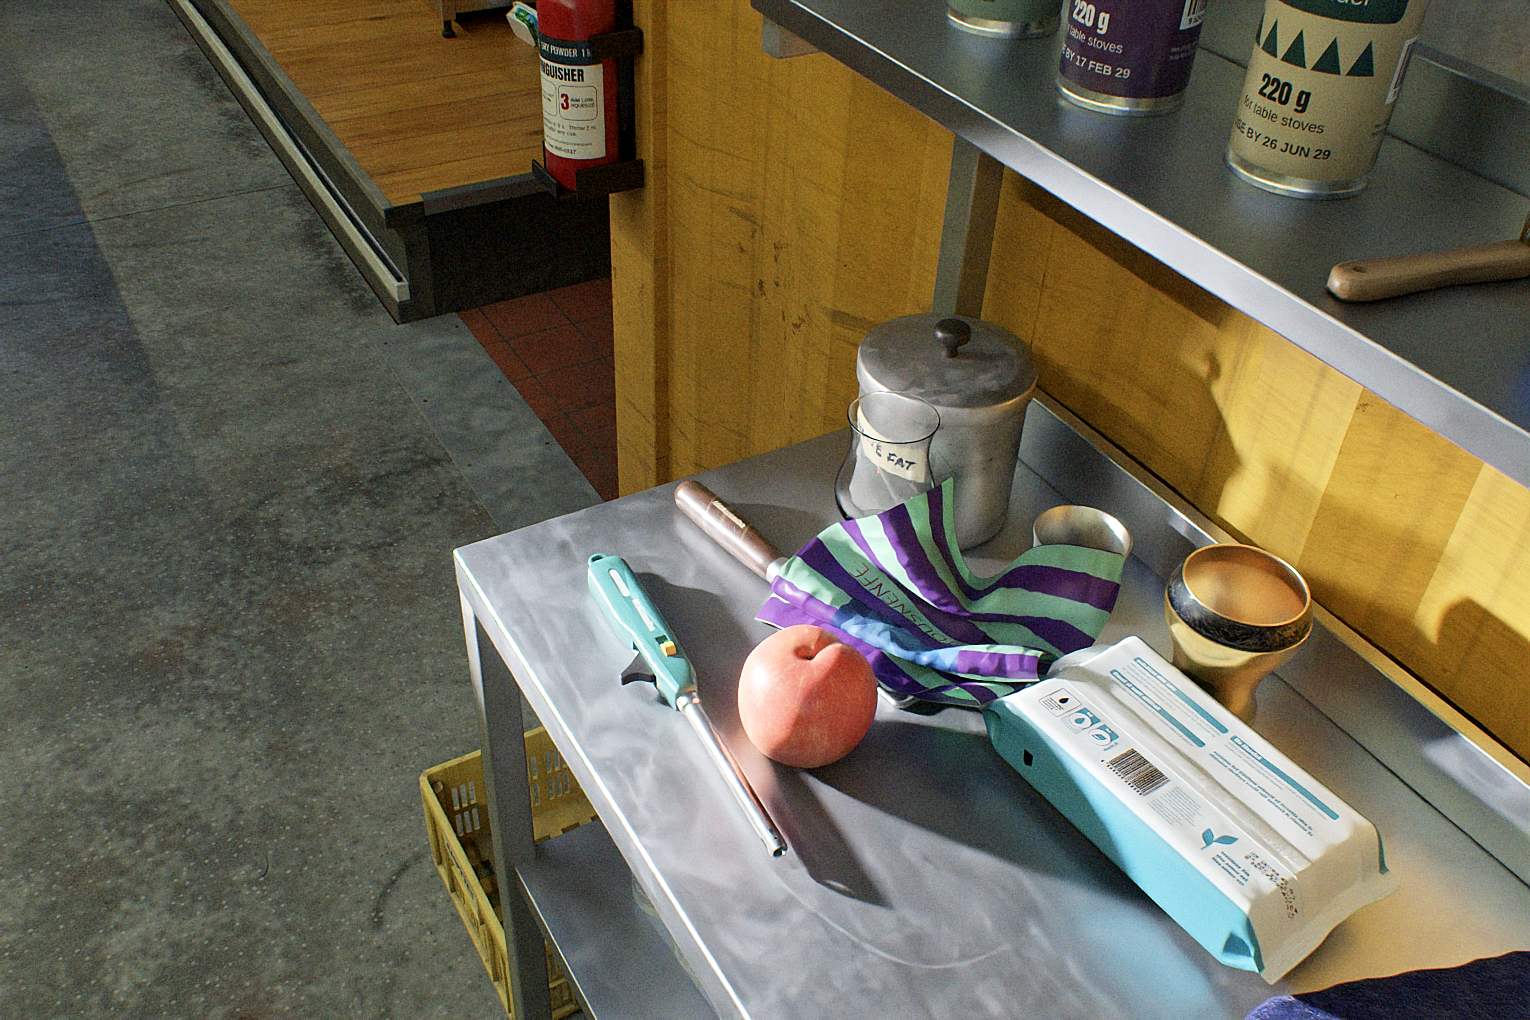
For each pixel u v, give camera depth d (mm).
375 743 1949
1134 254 991
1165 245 606
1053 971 729
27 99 3643
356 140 2912
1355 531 868
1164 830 736
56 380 2623
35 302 2842
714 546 992
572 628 919
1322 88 593
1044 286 1044
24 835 1800
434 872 1782
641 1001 1094
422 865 1790
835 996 712
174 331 2778
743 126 1432
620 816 799
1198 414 987
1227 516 945
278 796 1868
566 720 854
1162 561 978
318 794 1873
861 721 798
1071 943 743
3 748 1913
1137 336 1023
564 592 946
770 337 1537
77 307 2834
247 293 2907
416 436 2531
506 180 2787
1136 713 805
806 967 725
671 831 790
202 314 2834
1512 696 827
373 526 2324
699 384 1663
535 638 910
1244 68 755
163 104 3656
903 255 1253
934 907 757
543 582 954
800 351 1410
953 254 1038
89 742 1928
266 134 3499
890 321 997
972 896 764
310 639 2106
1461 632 849
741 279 1541
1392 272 547
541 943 1274
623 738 844
